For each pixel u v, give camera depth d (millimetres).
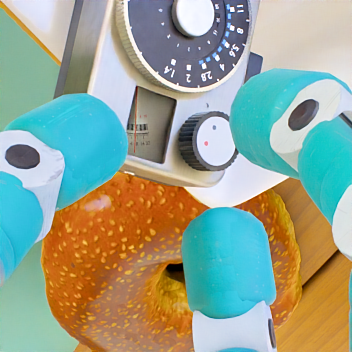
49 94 247
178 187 251
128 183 252
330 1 210
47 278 271
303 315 340
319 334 350
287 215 286
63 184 130
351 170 100
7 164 124
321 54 212
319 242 309
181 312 293
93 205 253
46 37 176
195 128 168
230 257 147
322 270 323
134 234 251
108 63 163
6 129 135
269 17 207
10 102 247
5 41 232
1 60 236
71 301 270
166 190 250
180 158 173
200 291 149
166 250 256
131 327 283
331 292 331
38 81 243
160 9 165
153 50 164
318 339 353
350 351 84
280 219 269
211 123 170
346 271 323
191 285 151
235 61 176
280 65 217
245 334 144
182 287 296
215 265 147
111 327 280
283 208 282
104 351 295
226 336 145
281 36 215
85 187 135
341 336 353
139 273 262
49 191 125
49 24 174
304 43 215
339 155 104
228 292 146
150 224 250
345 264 320
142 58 163
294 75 125
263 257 150
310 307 336
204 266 148
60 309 276
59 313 278
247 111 129
